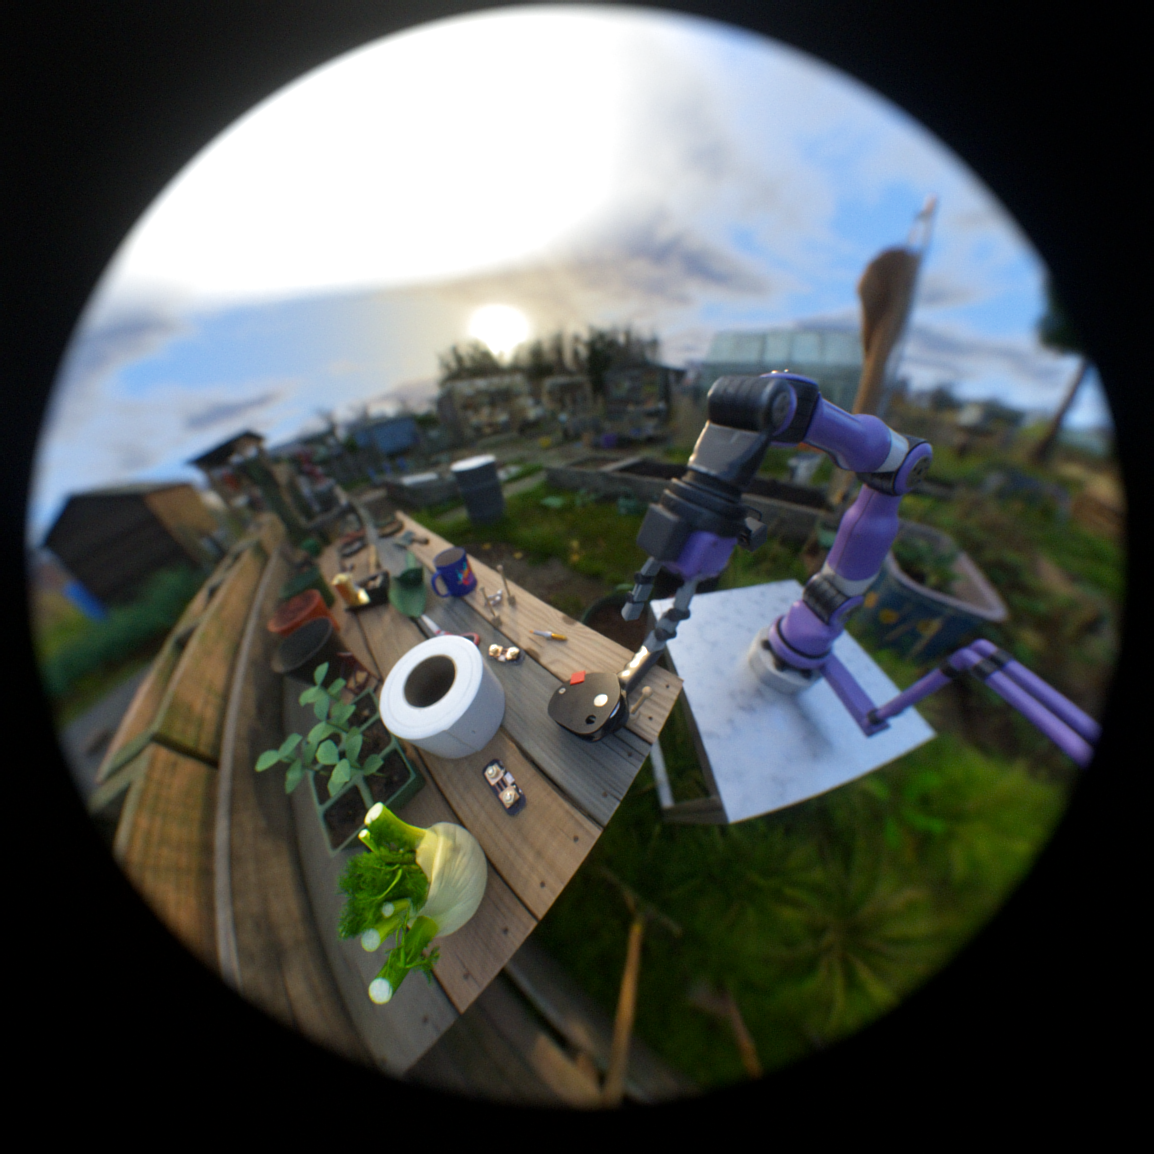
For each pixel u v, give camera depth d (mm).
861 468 170
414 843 148
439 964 113
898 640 811
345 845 166
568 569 1870
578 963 339
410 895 108
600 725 264
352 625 526
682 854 545
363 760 249
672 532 159
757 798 271
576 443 6201
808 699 367
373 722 292
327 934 112
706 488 155
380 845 119
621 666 392
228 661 327
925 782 417
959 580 666
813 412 144
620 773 266
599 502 2777
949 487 2202
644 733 303
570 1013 215
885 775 546
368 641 483
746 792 281
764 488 2125
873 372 972
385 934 79
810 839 499
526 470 4184
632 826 644
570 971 325
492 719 310
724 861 504
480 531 2612
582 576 1819
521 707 352
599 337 15185
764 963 269
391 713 252
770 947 300
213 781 167
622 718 284
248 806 158
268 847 143
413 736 231
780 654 380
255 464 713
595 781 262
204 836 113
